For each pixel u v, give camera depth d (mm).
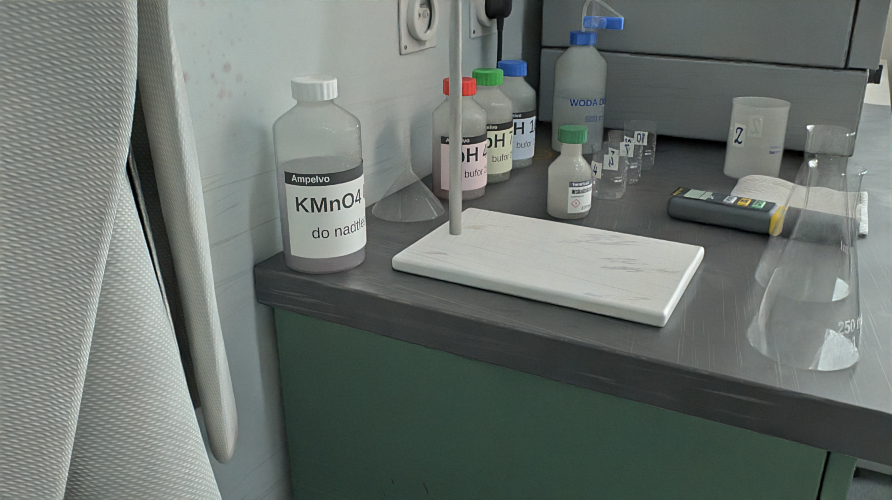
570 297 629
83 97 362
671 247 722
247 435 762
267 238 736
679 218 832
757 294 659
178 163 425
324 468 788
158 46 387
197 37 613
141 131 504
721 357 559
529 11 1202
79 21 349
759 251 749
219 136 655
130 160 425
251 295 730
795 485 550
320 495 806
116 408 424
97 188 379
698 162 1048
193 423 462
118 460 431
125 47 358
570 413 621
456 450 693
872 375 534
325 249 687
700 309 632
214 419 571
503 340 613
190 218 449
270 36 689
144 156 509
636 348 572
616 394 581
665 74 1092
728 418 544
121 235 406
